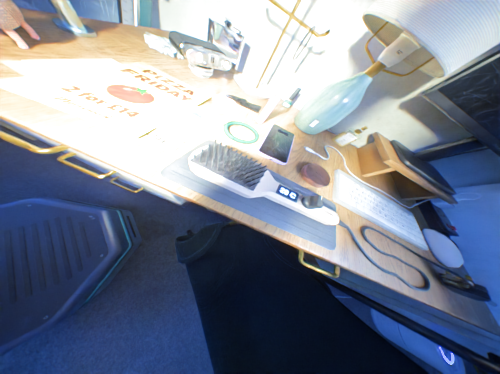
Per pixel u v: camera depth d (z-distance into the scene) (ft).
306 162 0.946
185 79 0.890
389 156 0.986
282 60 1.223
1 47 0.504
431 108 1.136
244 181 0.503
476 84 0.700
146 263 1.905
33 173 1.931
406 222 0.992
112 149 0.469
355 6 0.852
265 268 1.180
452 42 0.489
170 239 2.163
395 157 1.038
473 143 0.983
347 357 0.740
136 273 1.814
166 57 0.942
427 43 0.502
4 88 0.419
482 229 1.275
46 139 0.803
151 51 0.906
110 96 0.561
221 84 1.059
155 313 1.697
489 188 1.419
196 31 1.270
